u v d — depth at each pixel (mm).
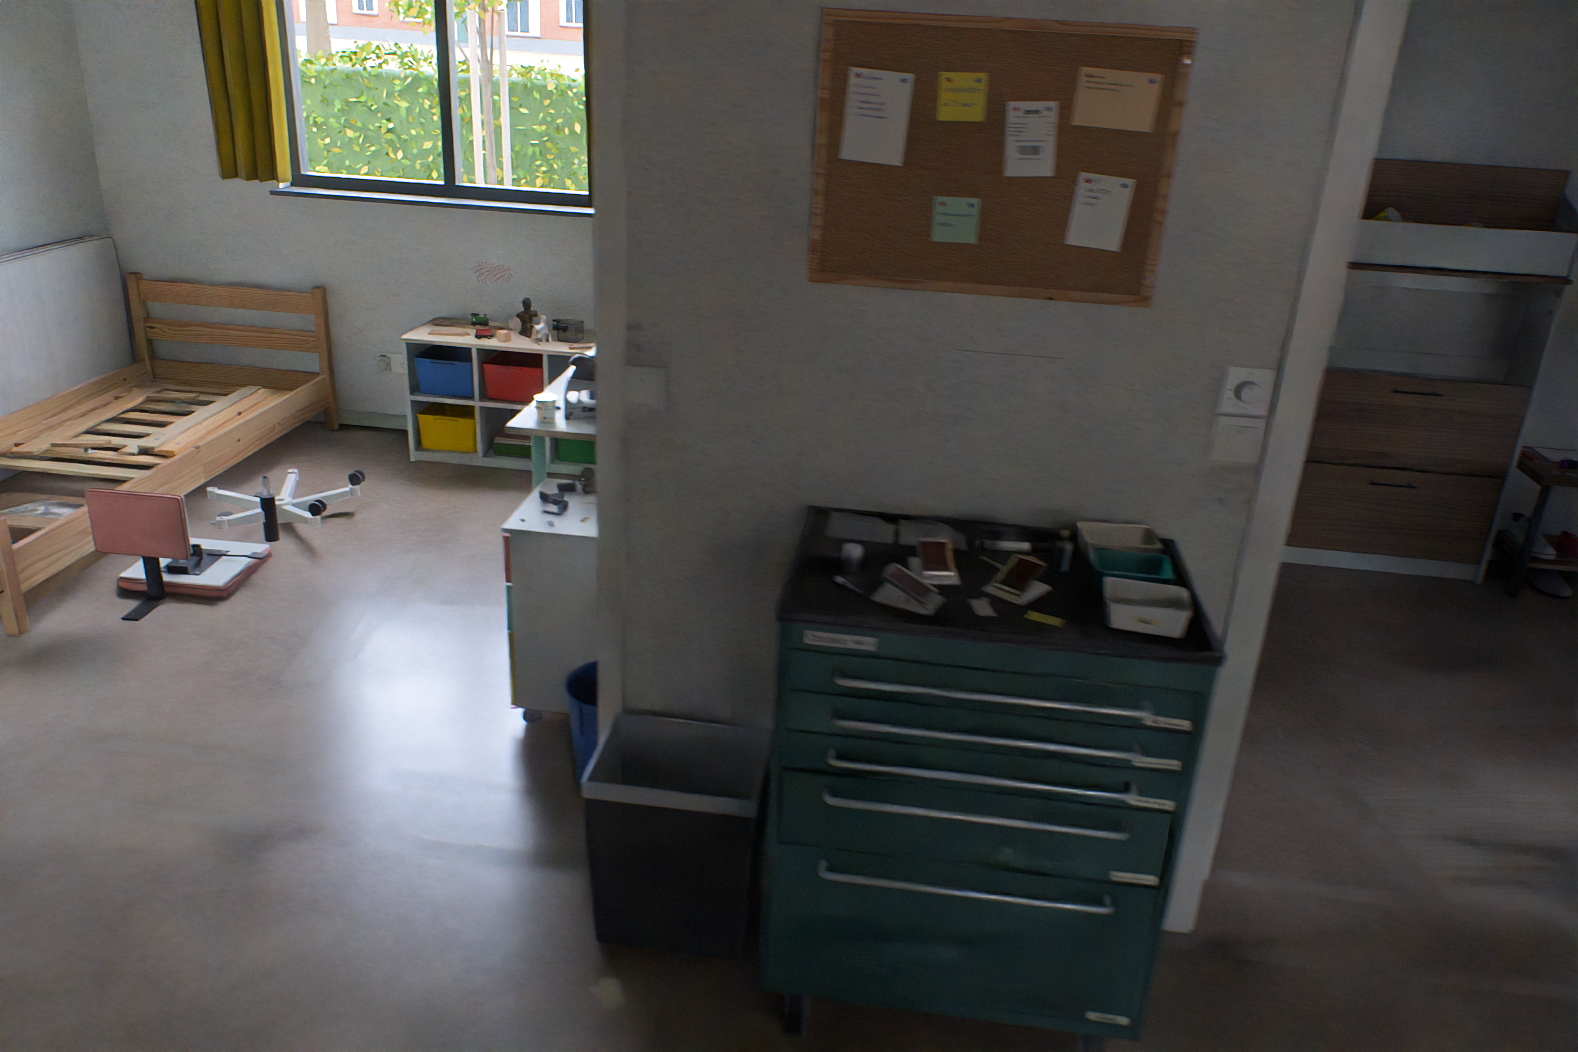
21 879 2555
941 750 1960
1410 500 4297
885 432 2262
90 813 2770
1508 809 3073
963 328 2170
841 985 2170
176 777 2912
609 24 2040
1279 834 2926
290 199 5028
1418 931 2628
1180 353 2138
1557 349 4286
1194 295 2097
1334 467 4287
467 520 4445
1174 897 2555
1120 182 2031
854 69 2018
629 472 2358
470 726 3182
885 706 1942
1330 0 1902
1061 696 1896
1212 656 1835
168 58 4871
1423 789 3137
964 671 1901
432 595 3871
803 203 2123
